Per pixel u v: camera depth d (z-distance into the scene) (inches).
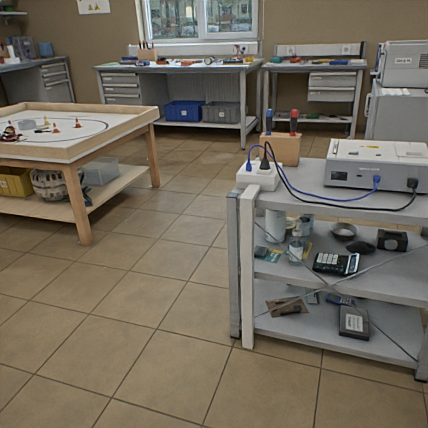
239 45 150.02
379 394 49.55
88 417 48.35
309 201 45.15
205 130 172.31
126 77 146.58
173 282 72.21
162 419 47.68
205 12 161.29
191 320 62.90
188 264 77.32
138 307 66.37
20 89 179.04
